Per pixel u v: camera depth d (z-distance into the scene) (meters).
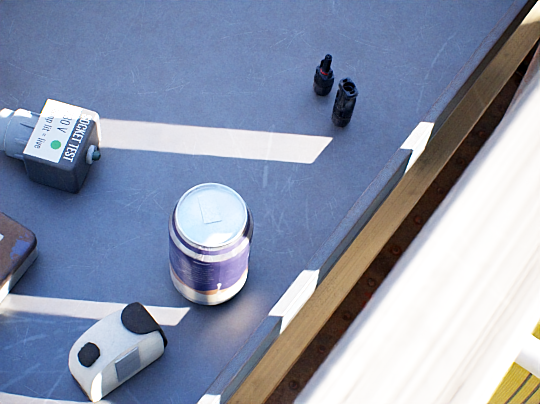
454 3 1.053
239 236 0.785
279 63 0.998
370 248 1.542
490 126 1.975
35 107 0.953
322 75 0.957
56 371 0.836
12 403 0.820
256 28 1.016
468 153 1.942
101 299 0.870
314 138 0.962
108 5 1.015
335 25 1.026
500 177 0.173
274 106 0.975
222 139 0.953
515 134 0.177
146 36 1.001
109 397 0.830
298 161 0.949
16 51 0.980
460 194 0.171
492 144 0.176
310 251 0.907
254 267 0.896
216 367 0.850
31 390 0.827
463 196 0.170
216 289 0.834
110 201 0.914
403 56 1.015
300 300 0.863
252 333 0.825
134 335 0.789
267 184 0.935
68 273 0.878
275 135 0.960
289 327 1.472
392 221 1.566
